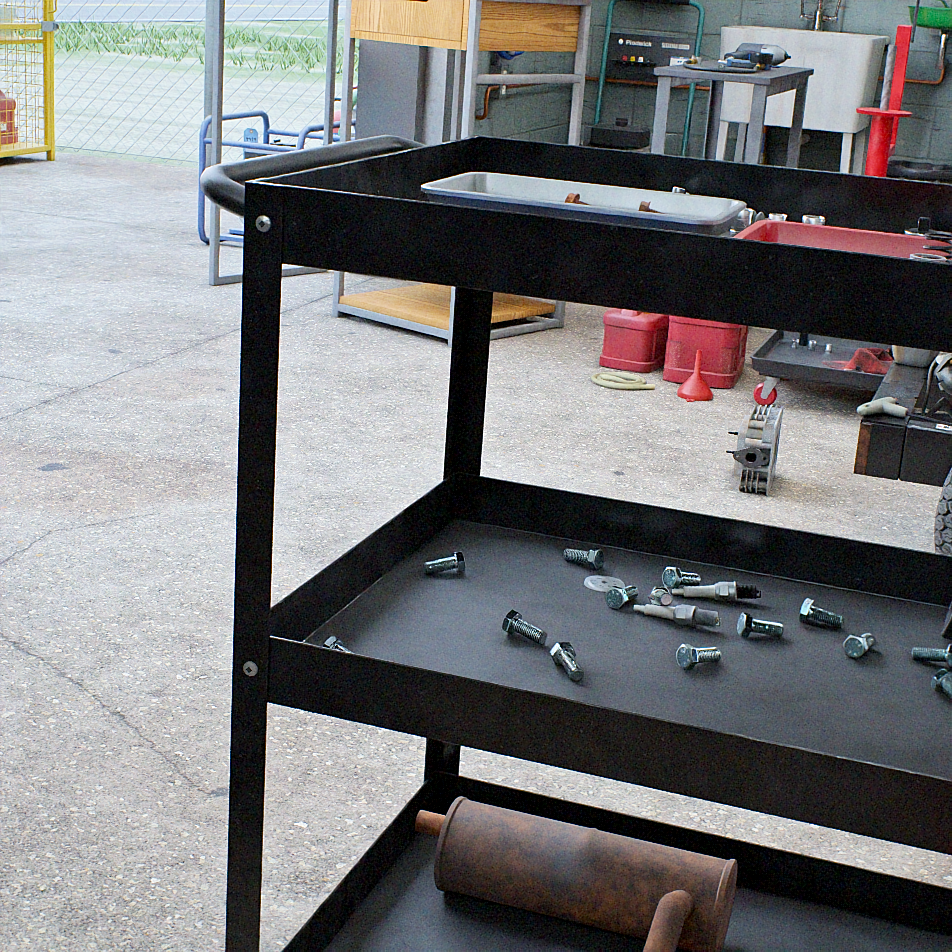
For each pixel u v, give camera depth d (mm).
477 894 1590
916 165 6348
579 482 3400
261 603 1221
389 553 1516
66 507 3033
